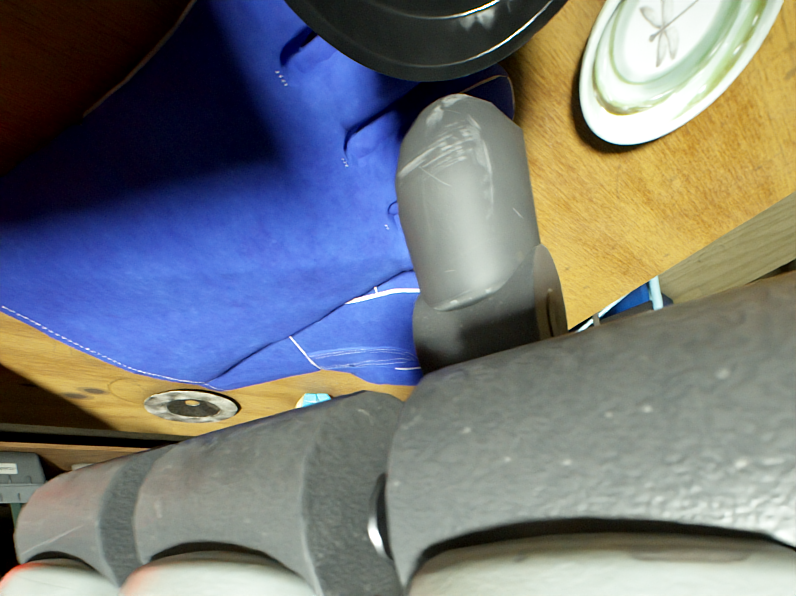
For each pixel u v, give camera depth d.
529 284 0.070
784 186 0.342
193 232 0.252
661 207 0.341
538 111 0.249
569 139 0.269
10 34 0.179
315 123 0.216
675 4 0.201
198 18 0.175
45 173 0.221
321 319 0.372
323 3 0.081
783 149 0.306
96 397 0.481
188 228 0.250
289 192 0.244
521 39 0.092
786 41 0.234
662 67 0.228
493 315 0.074
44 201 0.230
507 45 0.092
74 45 0.186
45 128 0.214
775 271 1.889
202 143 0.216
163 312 0.303
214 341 0.342
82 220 0.239
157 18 0.182
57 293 0.272
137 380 0.460
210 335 0.334
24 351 0.381
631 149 0.284
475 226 0.068
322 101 0.208
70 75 0.196
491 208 0.067
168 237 0.252
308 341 0.398
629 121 0.247
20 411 0.482
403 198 0.070
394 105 0.226
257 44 0.183
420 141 0.065
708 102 0.237
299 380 0.524
